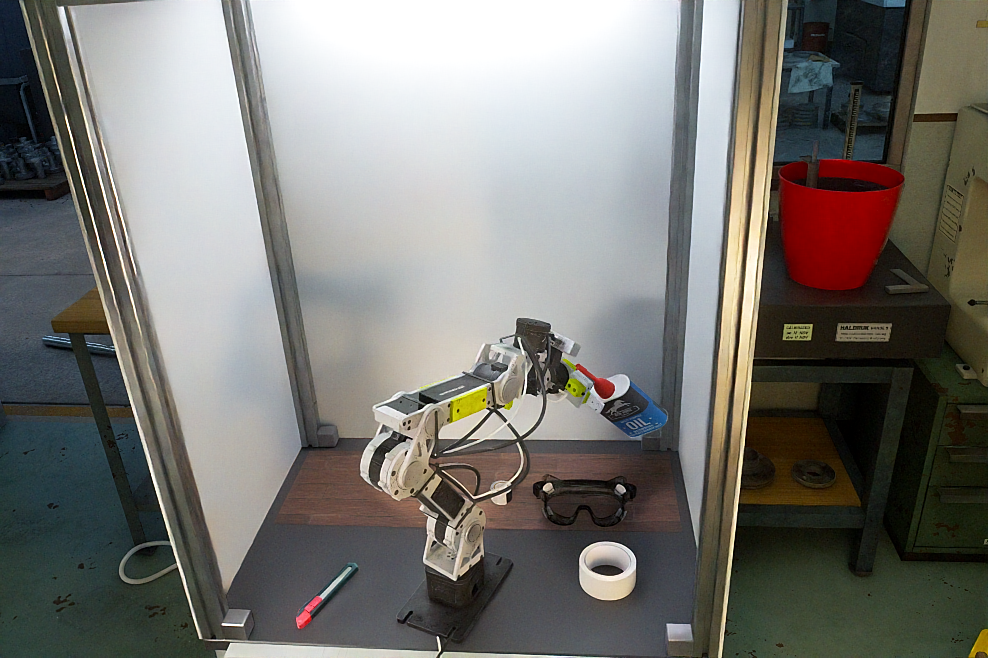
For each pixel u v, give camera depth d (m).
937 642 2.156
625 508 1.638
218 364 1.457
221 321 1.470
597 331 1.738
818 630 2.217
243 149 1.571
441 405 1.237
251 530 1.598
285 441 1.790
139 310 1.118
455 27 1.492
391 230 1.679
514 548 1.550
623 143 1.558
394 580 1.489
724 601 1.240
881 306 1.983
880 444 2.193
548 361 1.391
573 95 1.527
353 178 1.637
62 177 6.682
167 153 1.276
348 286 1.745
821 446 2.610
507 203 1.631
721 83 1.238
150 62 1.224
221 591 1.368
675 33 1.462
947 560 2.418
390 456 1.187
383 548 1.568
